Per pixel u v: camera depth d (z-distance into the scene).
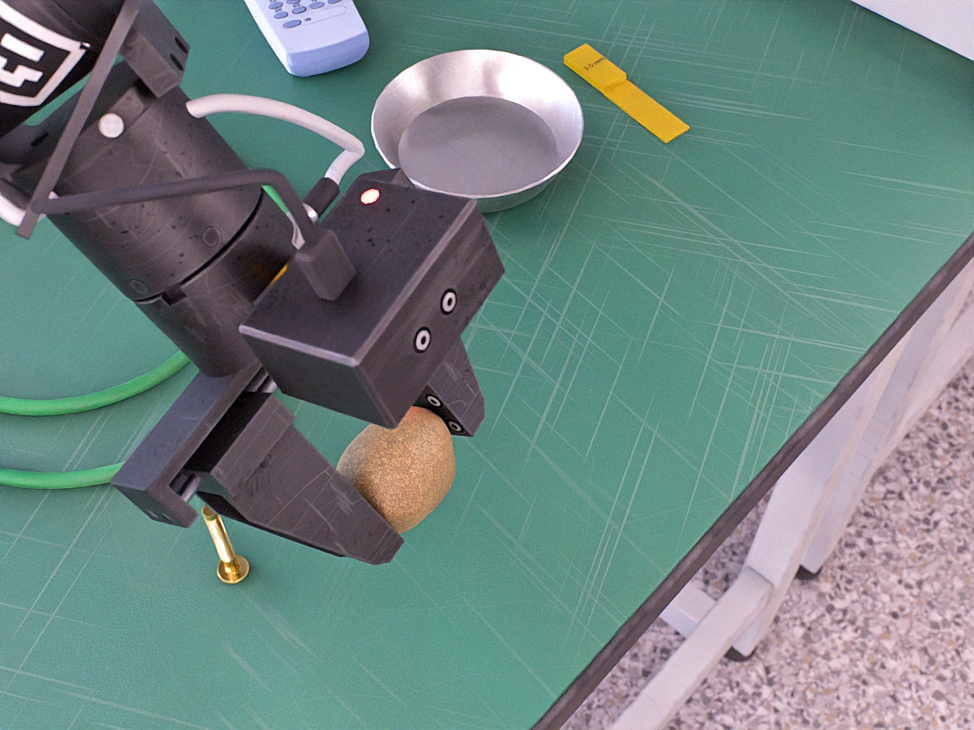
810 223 0.609
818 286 0.585
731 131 0.649
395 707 0.463
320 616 0.485
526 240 0.604
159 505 0.372
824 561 1.315
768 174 0.630
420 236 0.341
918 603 1.322
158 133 0.350
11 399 0.539
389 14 0.708
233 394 0.387
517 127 0.640
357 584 0.493
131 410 0.544
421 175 0.619
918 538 1.369
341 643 0.478
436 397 0.448
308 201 0.418
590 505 0.515
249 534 0.507
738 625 1.091
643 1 0.714
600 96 0.666
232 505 0.391
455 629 0.482
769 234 0.605
